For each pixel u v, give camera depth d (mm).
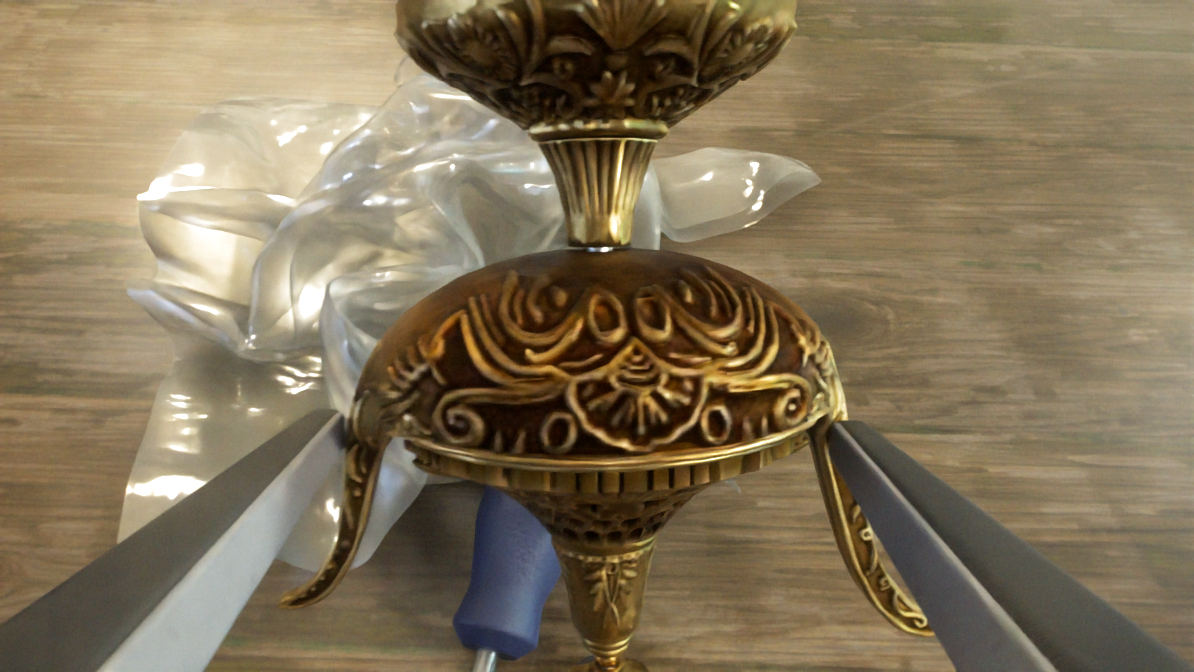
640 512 108
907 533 90
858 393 251
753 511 226
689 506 226
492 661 186
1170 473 237
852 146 326
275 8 378
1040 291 280
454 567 214
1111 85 356
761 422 93
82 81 340
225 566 79
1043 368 259
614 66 93
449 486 228
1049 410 249
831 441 118
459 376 91
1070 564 219
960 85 353
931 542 84
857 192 309
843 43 371
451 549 217
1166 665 63
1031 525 225
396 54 357
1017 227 299
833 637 205
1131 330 270
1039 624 68
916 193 309
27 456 231
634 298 93
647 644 203
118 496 224
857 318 270
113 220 290
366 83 344
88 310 264
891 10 390
